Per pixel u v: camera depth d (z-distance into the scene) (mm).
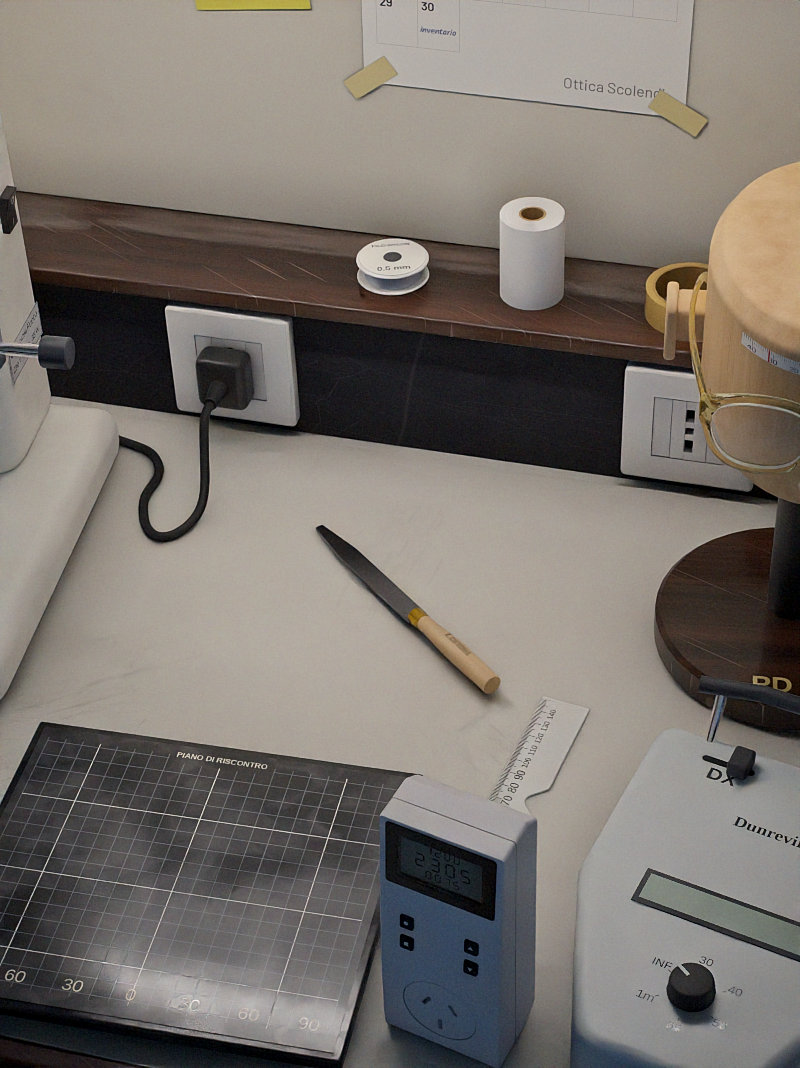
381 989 1020
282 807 1095
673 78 1219
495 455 1338
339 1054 975
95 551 1283
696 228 1281
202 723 1165
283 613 1234
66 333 1370
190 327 1326
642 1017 935
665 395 1259
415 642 1211
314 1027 987
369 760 1139
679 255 1297
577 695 1173
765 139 1230
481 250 1330
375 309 1282
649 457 1293
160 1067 989
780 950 960
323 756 1143
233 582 1257
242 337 1320
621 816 1028
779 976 950
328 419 1356
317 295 1296
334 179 1330
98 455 1296
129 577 1263
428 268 1316
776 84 1205
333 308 1287
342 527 1293
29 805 1102
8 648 1165
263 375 1336
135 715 1172
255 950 1023
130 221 1371
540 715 1159
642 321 1263
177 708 1175
